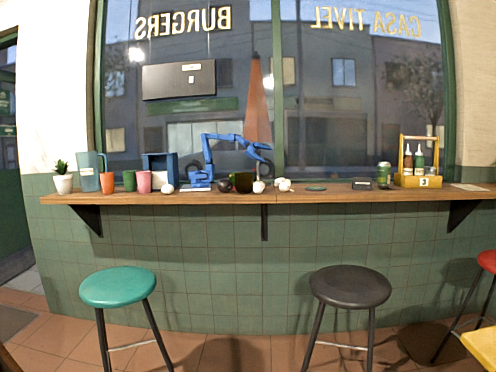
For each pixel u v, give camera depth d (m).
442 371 1.101
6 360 0.741
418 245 1.445
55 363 1.192
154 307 1.590
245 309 1.560
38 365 1.146
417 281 1.488
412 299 1.512
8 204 2.093
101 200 1.151
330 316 1.549
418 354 1.265
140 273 1.013
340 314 1.544
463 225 1.411
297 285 1.517
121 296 0.847
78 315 1.647
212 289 1.544
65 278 1.594
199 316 1.585
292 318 1.560
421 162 1.222
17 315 1.547
